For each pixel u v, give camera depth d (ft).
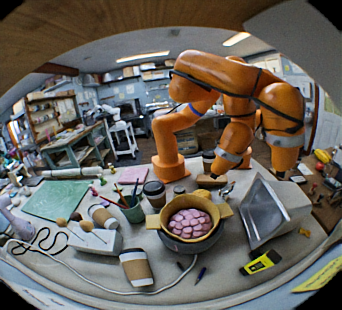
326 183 1.206
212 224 0.956
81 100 9.060
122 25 0.247
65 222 0.701
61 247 0.826
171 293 0.478
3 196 0.704
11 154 8.387
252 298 0.199
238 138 0.959
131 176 1.972
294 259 0.415
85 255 0.798
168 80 12.037
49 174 2.129
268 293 0.181
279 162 0.578
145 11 0.187
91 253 0.833
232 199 1.332
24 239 0.718
